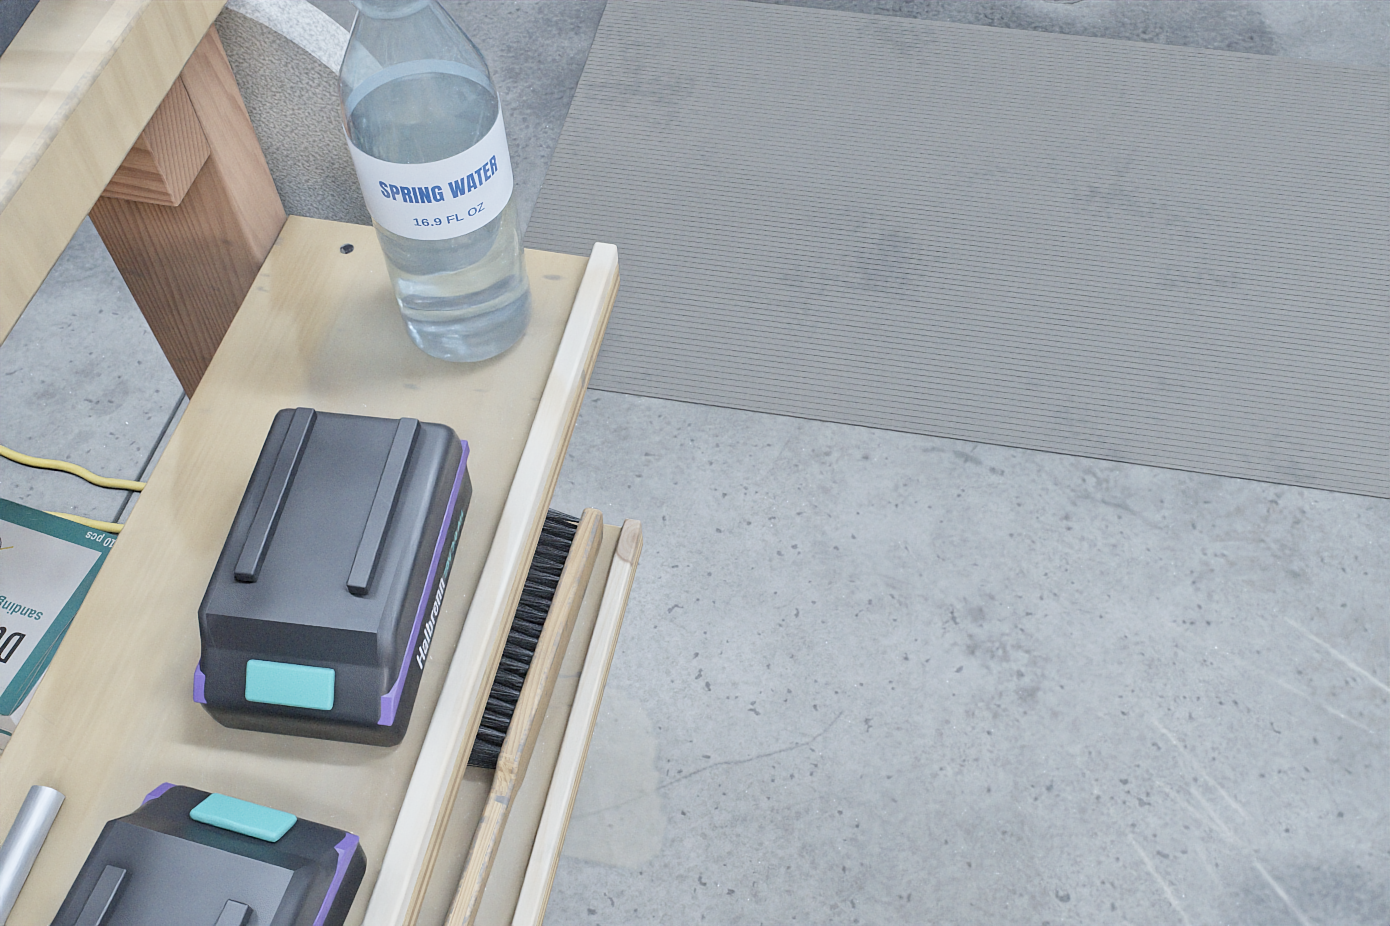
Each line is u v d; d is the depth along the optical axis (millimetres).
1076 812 1114
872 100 1632
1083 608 1226
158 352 1414
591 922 1066
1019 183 1546
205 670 496
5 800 506
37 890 486
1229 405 1356
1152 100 1626
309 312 647
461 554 567
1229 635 1208
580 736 783
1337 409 1352
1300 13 1726
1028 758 1142
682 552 1265
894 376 1381
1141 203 1525
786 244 1493
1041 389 1369
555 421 592
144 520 578
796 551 1264
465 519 577
